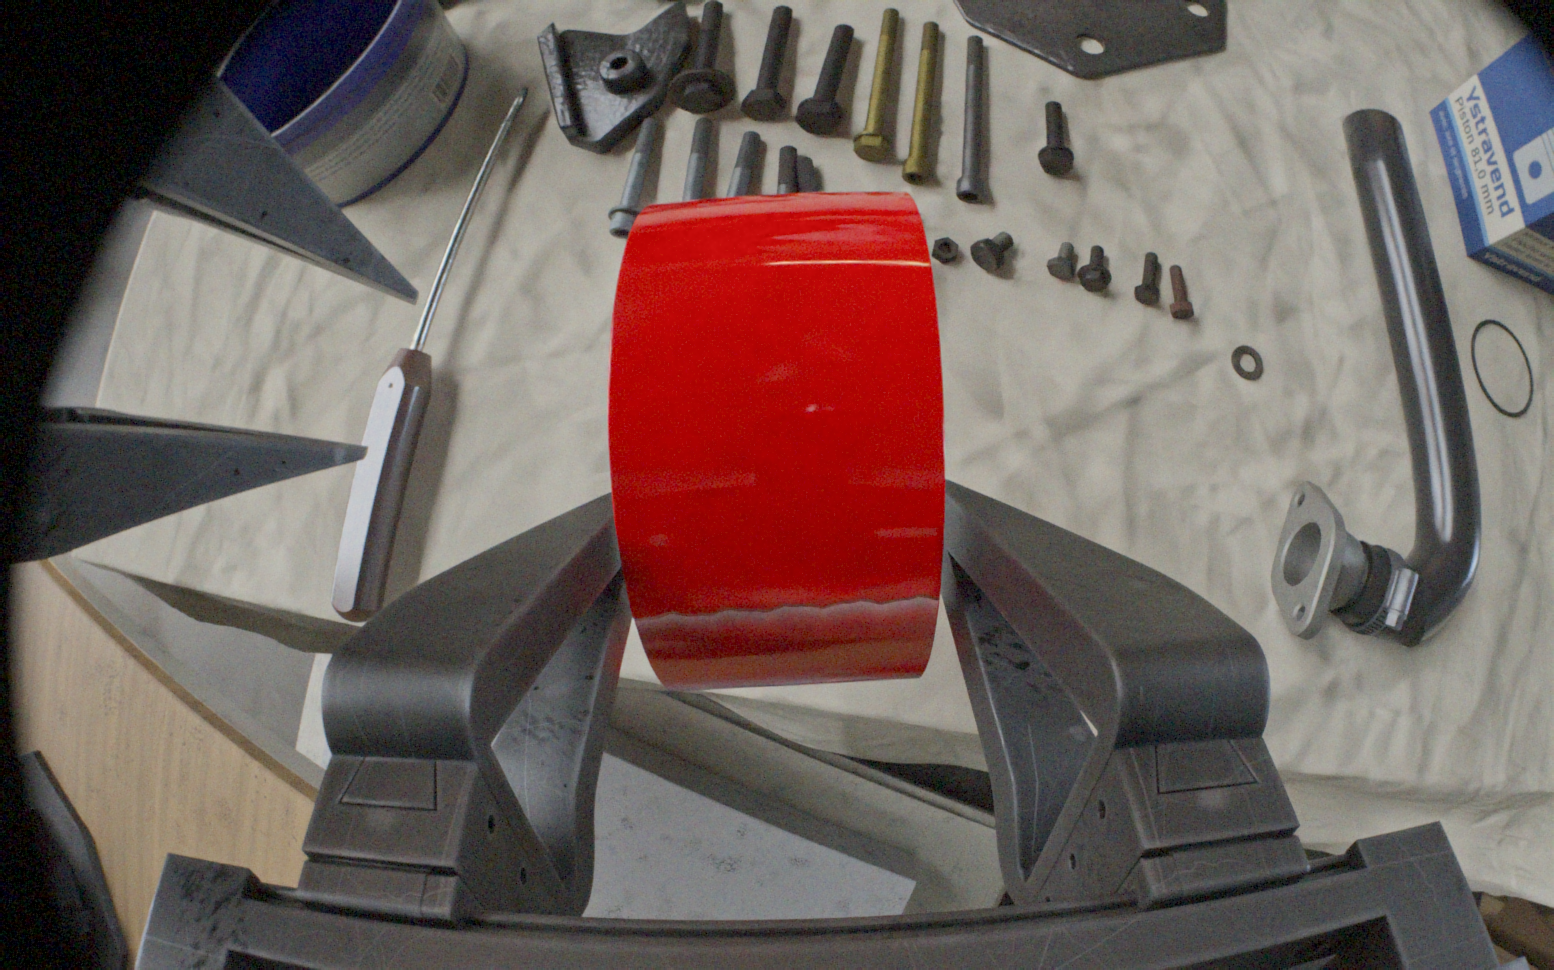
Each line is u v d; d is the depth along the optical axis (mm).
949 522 130
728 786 905
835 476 109
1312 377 301
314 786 306
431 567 291
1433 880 69
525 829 84
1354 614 277
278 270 278
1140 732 78
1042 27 284
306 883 59
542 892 89
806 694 297
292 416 284
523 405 289
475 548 291
